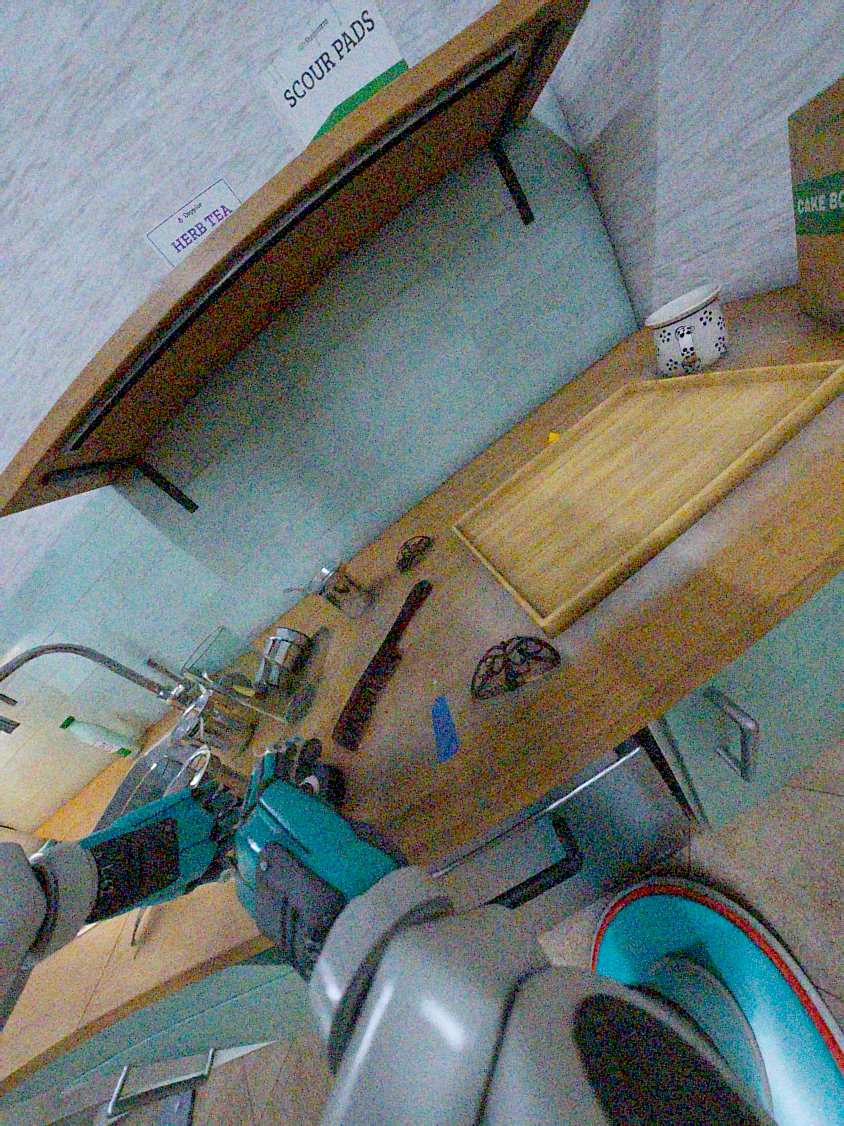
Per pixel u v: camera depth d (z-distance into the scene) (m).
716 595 0.182
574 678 0.204
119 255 0.416
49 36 0.309
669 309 0.381
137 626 0.675
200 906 0.248
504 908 0.077
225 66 0.352
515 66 0.316
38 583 0.579
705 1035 0.238
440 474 0.697
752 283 0.422
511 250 0.538
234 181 0.414
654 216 0.470
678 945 0.453
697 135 0.350
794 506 0.186
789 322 0.323
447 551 0.450
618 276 0.597
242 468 0.593
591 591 0.224
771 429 0.214
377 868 0.083
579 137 0.468
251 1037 0.499
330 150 0.283
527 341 0.616
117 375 0.328
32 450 0.328
